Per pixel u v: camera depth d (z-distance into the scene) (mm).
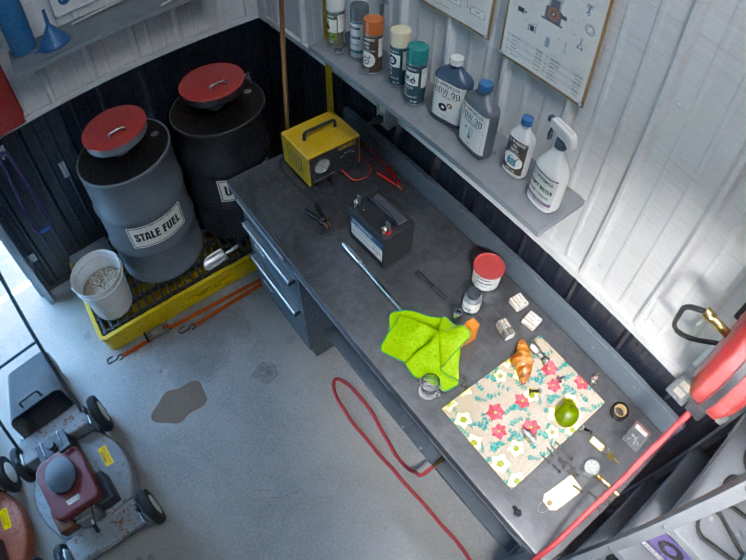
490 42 1416
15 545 1874
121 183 2122
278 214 2029
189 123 2346
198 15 2331
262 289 2868
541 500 1422
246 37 2601
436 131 1557
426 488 2271
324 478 2293
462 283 1856
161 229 2439
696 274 1207
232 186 2115
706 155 1022
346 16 1941
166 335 2694
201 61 2536
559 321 1746
